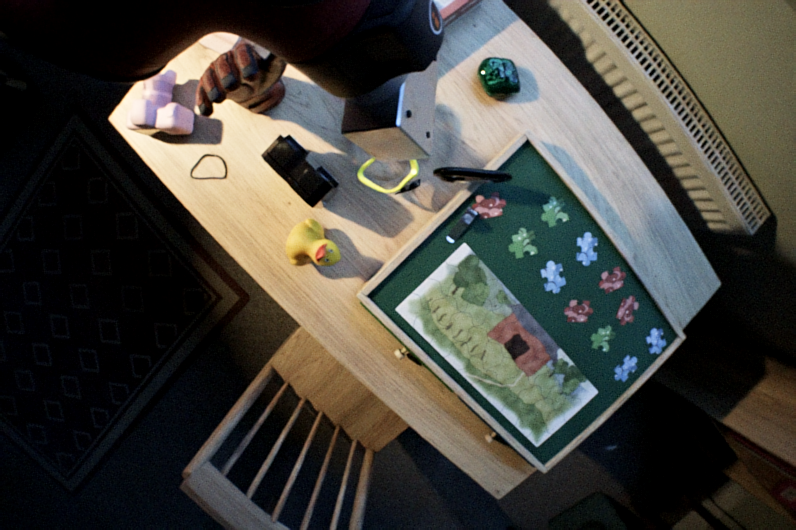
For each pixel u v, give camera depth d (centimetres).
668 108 58.3
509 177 48.4
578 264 56.5
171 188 59.3
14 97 118.7
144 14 15.0
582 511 143.4
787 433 77.8
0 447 149.3
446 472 147.5
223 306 137.3
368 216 59.9
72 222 133.0
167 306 137.5
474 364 58.5
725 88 53.2
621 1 57.5
